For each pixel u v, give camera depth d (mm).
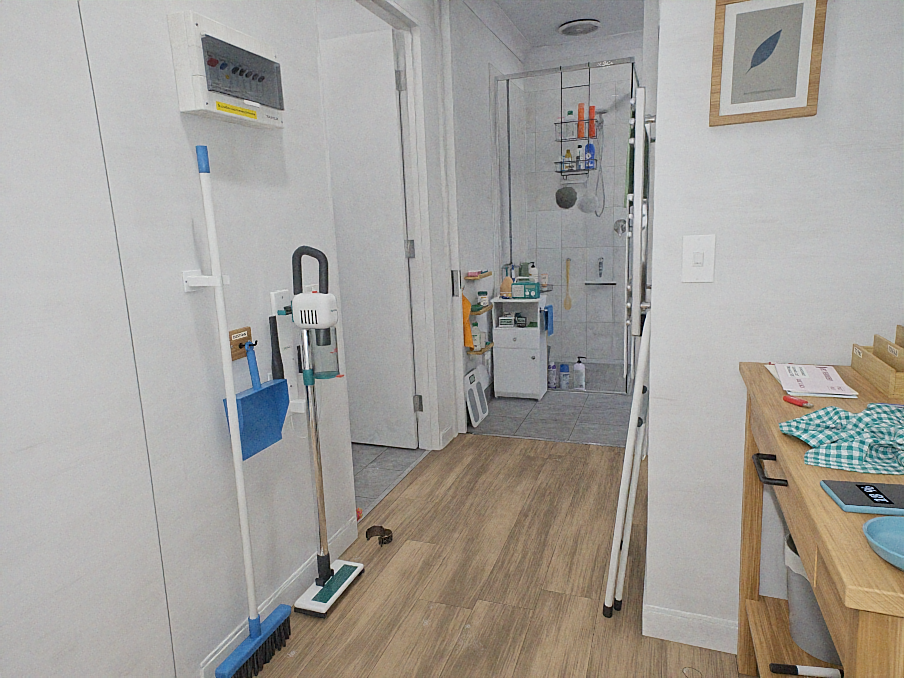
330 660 1644
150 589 1377
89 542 1230
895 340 1331
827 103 1325
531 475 2755
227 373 1472
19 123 1084
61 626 1183
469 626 1752
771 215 1399
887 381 1148
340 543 2153
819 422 1003
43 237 1125
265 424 1687
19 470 1096
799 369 1321
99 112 1231
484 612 1810
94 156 1218
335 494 2131
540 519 2350
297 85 1860
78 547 1208
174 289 1418
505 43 4077
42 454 1134
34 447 1120
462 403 3281
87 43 1206
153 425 1371
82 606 1222
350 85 2863
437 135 2971
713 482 1557
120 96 1275
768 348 1453
